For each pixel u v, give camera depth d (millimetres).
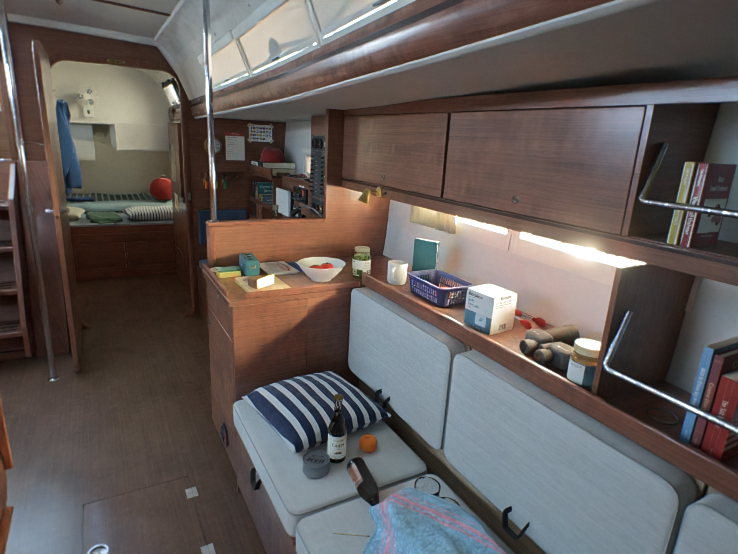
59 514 1875
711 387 927
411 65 1067
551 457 1146
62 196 2925
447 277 1890
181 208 4377
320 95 1746
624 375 1048
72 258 3265
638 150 1094
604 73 1151
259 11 1700
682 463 940
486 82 1338
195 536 1807
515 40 804
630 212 1124
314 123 2842
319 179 2846
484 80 1306
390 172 2015
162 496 1995
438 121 1708
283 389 1755
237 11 1932
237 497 2011
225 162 3765
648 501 948
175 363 3133
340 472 1512
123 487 2033
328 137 2331
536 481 1192
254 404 1758
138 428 2437
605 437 1047
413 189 1881
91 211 5151
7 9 2795
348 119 2298
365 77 1255
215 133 3673
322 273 2031
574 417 1118
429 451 1736
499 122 1455
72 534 1787
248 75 2169
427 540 1141
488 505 1479
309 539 1262
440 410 1534
